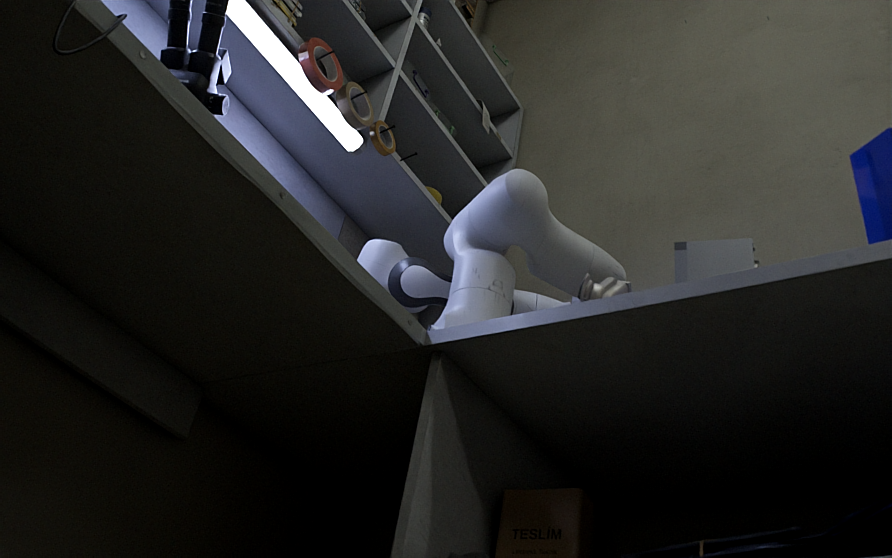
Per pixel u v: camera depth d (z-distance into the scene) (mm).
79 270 1184
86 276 1195
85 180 1001
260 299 1152
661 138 2095
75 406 1256
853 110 1796
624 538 1476
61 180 1011
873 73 1828
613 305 1026
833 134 1787
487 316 1287
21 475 1150
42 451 1189
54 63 843
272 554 1543
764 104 1965
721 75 2117
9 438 1148
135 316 1266
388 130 1758
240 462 1529
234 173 937
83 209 1054
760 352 1035
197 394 1416
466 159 2100
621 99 2284
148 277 1162
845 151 1739
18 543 1119
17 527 1124
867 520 749
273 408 1446
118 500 1283
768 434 1205
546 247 1448
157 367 1355
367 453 1532
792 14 2109
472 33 2308
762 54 2079
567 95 2435
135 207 1028
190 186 972
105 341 1277
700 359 1072
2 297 1139
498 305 1312
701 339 1035
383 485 1655
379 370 1256
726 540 778
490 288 1323
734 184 1862
